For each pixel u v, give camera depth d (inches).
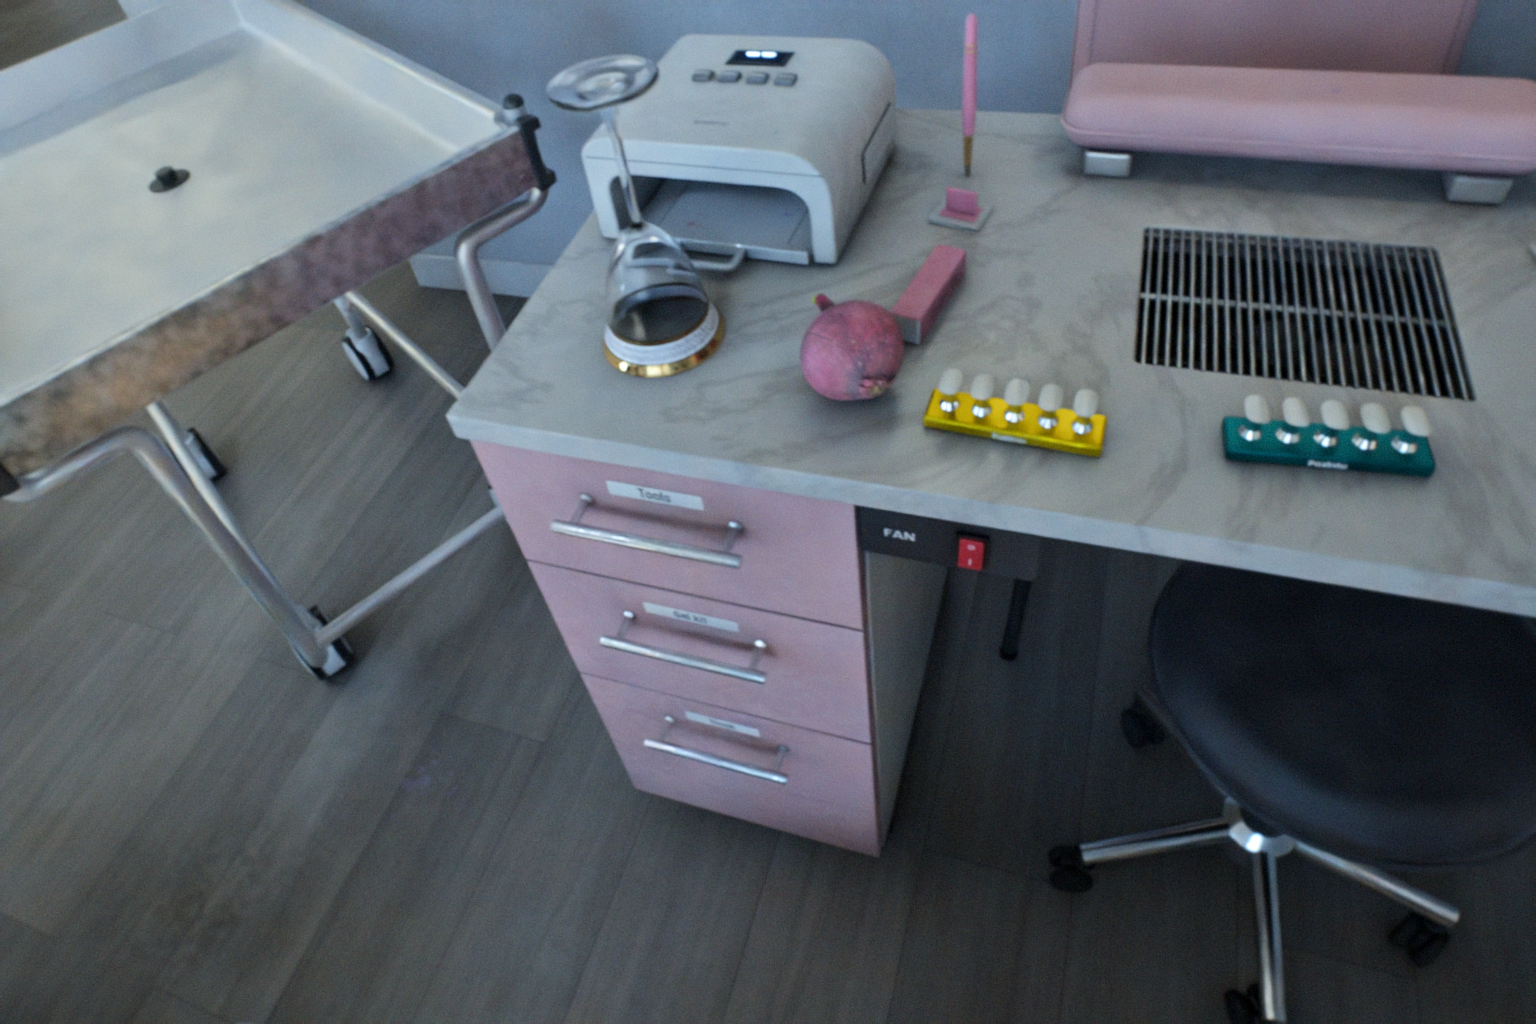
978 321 29.19
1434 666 31.16
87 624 65.95
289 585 65.74
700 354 29.66
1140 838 42.48
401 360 81.55
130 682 61.88
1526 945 40.30
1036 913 44.47
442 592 63.34
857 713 35.05
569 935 46.96
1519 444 23.05
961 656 54.44
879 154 34.15
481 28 67.44
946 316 29.57
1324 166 32.05
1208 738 31.55
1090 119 32.02
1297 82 30.60
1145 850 42.25
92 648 64.37
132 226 47.45
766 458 26.56
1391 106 28.92
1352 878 40.13
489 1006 45.18
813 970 44.24
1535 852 42.76
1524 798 28.24
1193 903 43.69
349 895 49.95
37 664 64.09
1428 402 24.39
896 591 36.42
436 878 49.94
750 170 30.53
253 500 72.22
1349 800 28.92
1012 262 30.92
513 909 48.25
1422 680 30.90
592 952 46.24
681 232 34.35
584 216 76.77
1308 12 41.44
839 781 39.79
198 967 48.39
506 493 32.35
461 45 69.02
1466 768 28.84
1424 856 28.30
